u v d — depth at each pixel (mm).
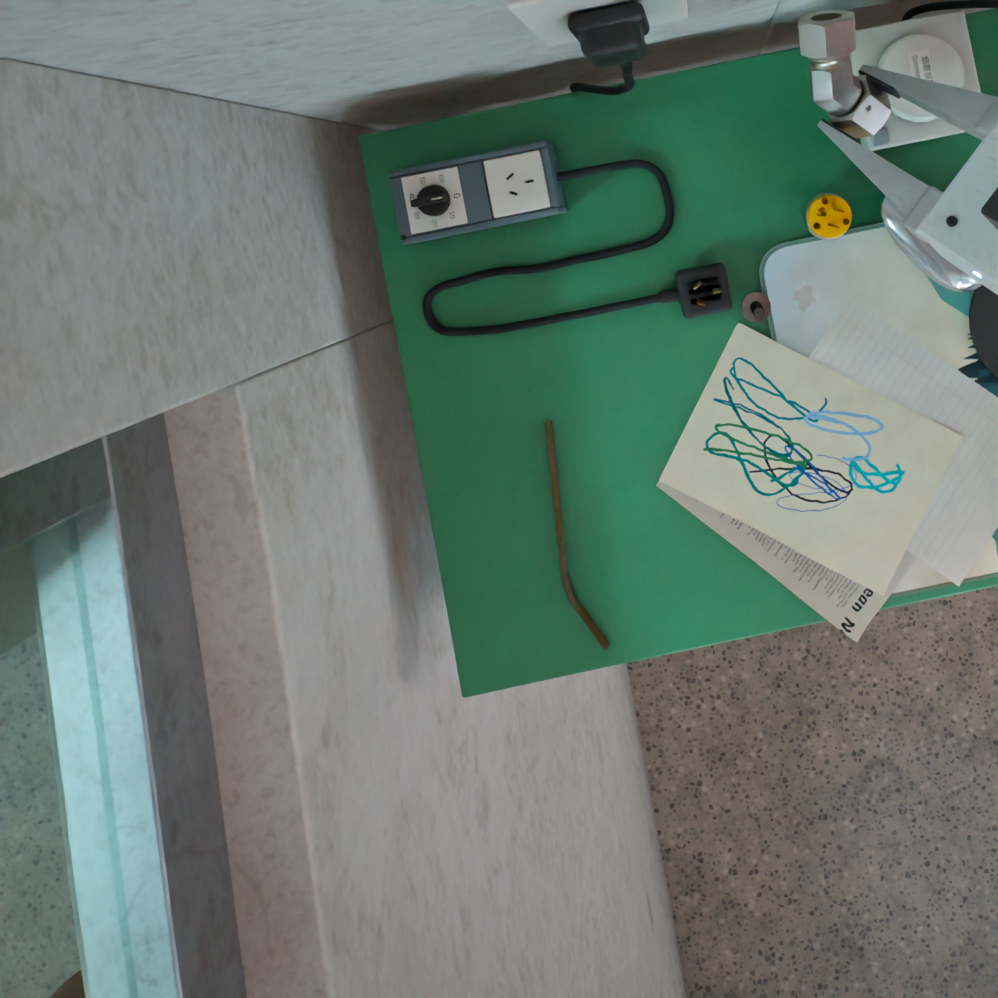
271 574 457
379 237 583
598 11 347
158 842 407
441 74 559
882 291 578
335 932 460
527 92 704
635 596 573
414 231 549
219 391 460
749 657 1335
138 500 429
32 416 328
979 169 390
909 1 638
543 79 657
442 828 601
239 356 466
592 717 1062
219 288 460
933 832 1325
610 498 576
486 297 581
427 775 592
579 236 583
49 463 382
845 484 570
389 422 640
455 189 550
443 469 577
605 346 580
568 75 662
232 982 439
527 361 580
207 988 422
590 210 584
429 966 552
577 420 578
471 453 577
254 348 482
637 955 1068
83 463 400
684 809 1326
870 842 1324
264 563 456
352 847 488
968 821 1326
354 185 664
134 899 406
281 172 553
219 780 452
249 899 450
